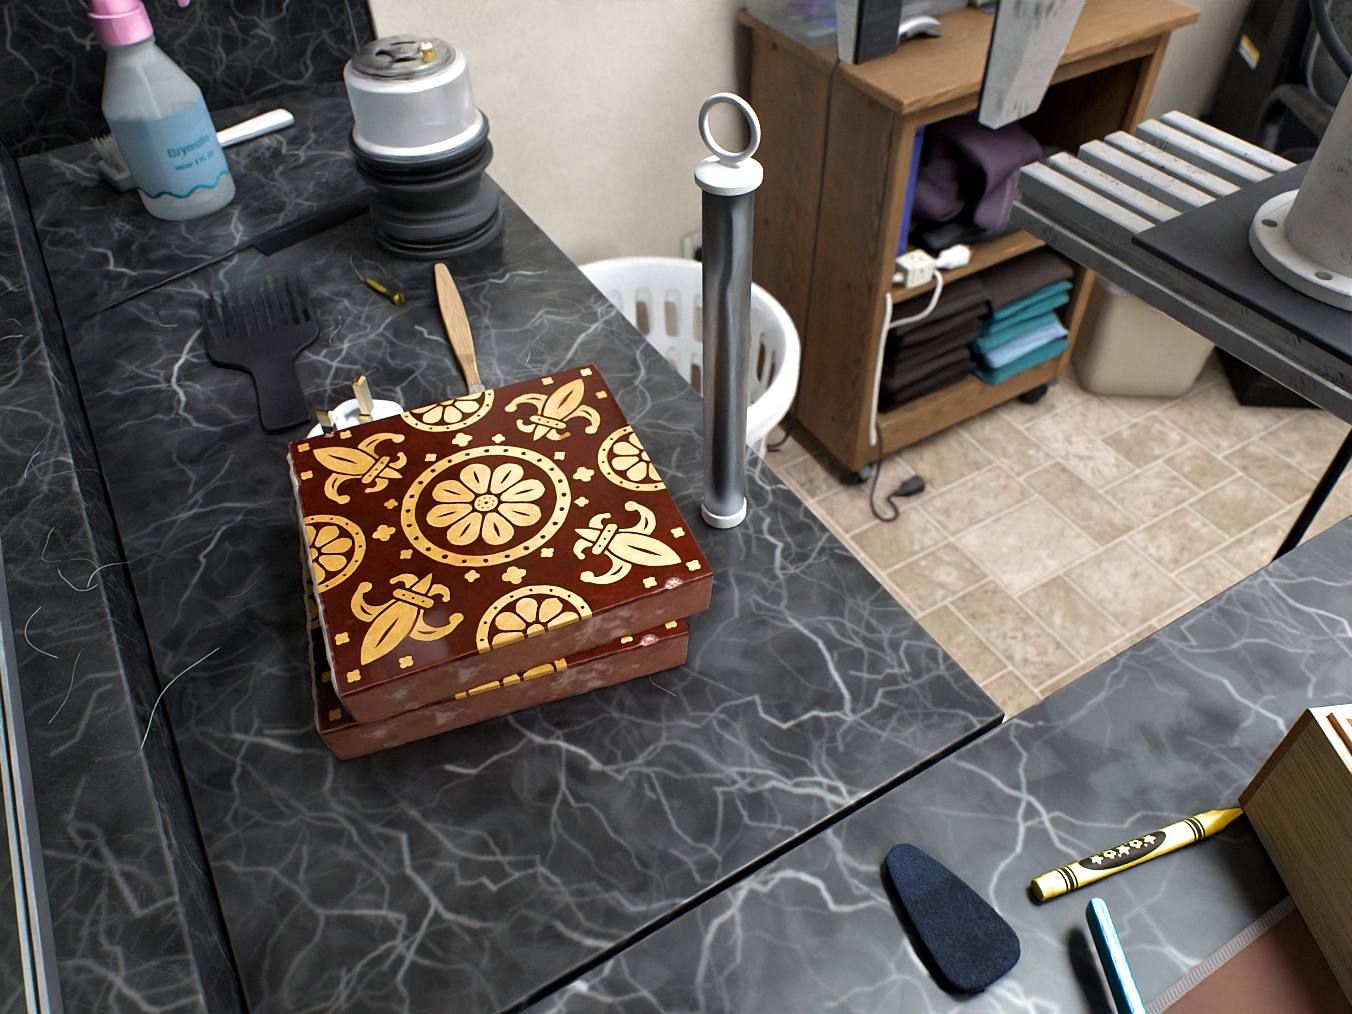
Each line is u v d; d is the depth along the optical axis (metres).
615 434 0.472
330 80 0.876
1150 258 0.604
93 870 0.334
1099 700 0.425
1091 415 1.976
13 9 0.733
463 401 0.492
